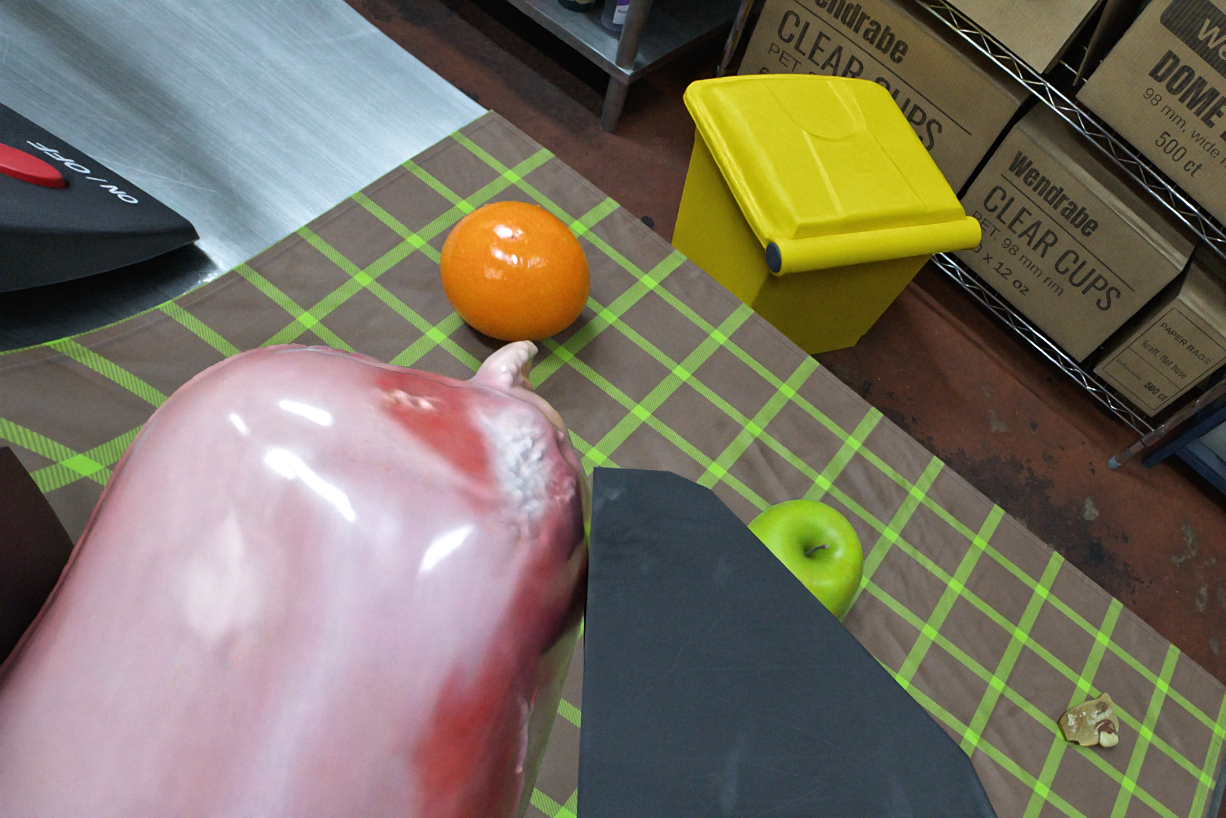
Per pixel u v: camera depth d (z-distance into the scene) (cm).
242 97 46.6
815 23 150.5
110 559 8.6
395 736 9.2
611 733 7.1
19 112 42.0
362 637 8.9
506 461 10.2
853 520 53.3
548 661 10.9
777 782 7.0
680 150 175.3
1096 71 135.0
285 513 8.6
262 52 48.3
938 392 180.0
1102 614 59.2
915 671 51.0
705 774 6.9
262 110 46.8
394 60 52.1
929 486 57.1
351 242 46.0
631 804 6.5
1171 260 152.7
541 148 54.2
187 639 8.5
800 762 7.2
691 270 55.5
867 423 56.9
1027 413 189.2
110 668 8.4
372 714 9.0
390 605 9.1
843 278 142.8
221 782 8.5
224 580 8.5
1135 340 169.1
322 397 9.0
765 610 9.1
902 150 138.1
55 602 8.8
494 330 44.2
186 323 40.4
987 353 191.2
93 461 36.6
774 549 42.6
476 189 50.9
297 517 8.7
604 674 7.7
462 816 10.0
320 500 8.8
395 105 50.8
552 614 10.7
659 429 49.9
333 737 8.9
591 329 50.6
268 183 45.2
